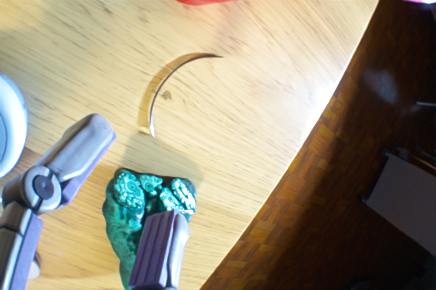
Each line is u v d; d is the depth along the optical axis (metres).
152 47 0.177
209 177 0.235
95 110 0.176
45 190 0.056
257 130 0.238
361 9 0.241
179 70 0.191
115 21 0.161
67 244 0.200
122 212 0.164
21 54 0.140
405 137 1.899
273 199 1.421
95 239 0.210
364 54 1.343
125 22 0.164
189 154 0.219
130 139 0.194
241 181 0.252
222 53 0.200
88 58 0.162
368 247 2.416
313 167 1.468
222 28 0.192
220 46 0.197
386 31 1.369
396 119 1.728
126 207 0.166
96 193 0.197
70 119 0.170
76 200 0.192
